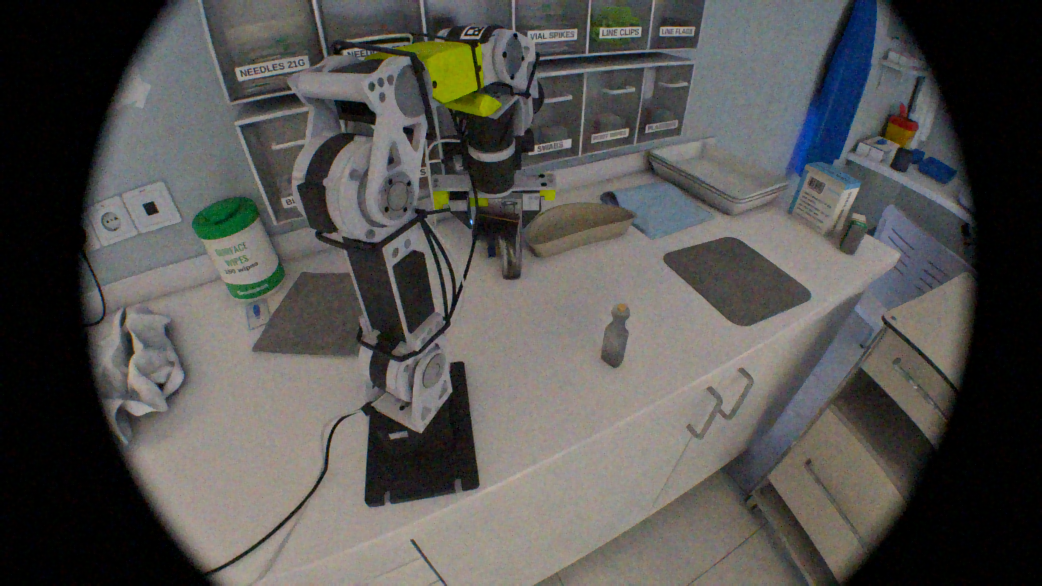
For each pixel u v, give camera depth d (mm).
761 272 725
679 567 1053
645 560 1075
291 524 385
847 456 783
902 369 627
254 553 355
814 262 754
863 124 1609
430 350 392
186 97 552
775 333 604
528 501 565
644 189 947
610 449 595
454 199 517
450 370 546
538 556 789
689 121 1096
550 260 766
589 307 658
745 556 1060
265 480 422
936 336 609
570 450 463
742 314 636
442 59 294
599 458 596
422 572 553
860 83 1276
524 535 656
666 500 1070
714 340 596
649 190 946
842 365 1620
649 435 646
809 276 718
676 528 1144
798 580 978
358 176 256
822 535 859
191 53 523
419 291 353
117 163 540
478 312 651
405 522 394
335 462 446
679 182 999
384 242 295
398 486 417
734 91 1112
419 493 411
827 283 701
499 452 460
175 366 510
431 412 417
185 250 676
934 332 618
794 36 1099
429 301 371
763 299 665
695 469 1005
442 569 582
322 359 572
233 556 348
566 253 784
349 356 577
